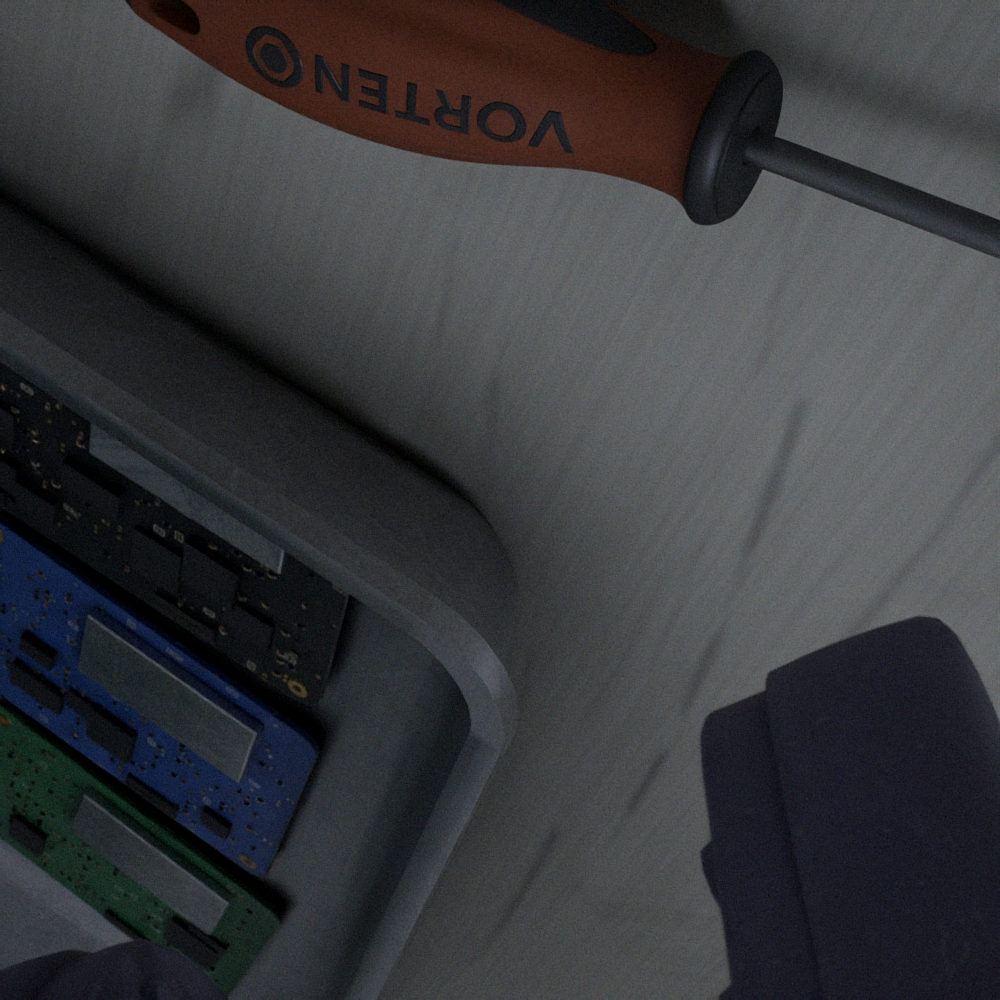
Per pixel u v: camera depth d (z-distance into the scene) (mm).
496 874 377
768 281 246
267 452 291
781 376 255
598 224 254
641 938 366
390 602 276
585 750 334
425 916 404
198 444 282
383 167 268
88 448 342
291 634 347
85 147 297
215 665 377
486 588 291
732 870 80
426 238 272
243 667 372
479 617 287
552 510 297
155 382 293
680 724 316
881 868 76
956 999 69
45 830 463
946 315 235
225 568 341
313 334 299
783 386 256
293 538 278
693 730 315
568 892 368
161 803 417
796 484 267
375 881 393
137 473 334
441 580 286
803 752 83
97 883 467
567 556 302
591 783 340
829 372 251
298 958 446
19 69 293
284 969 454
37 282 299
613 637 310
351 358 298
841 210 233
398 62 216
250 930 439
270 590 341
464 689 281
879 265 235
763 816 82
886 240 232
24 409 344
